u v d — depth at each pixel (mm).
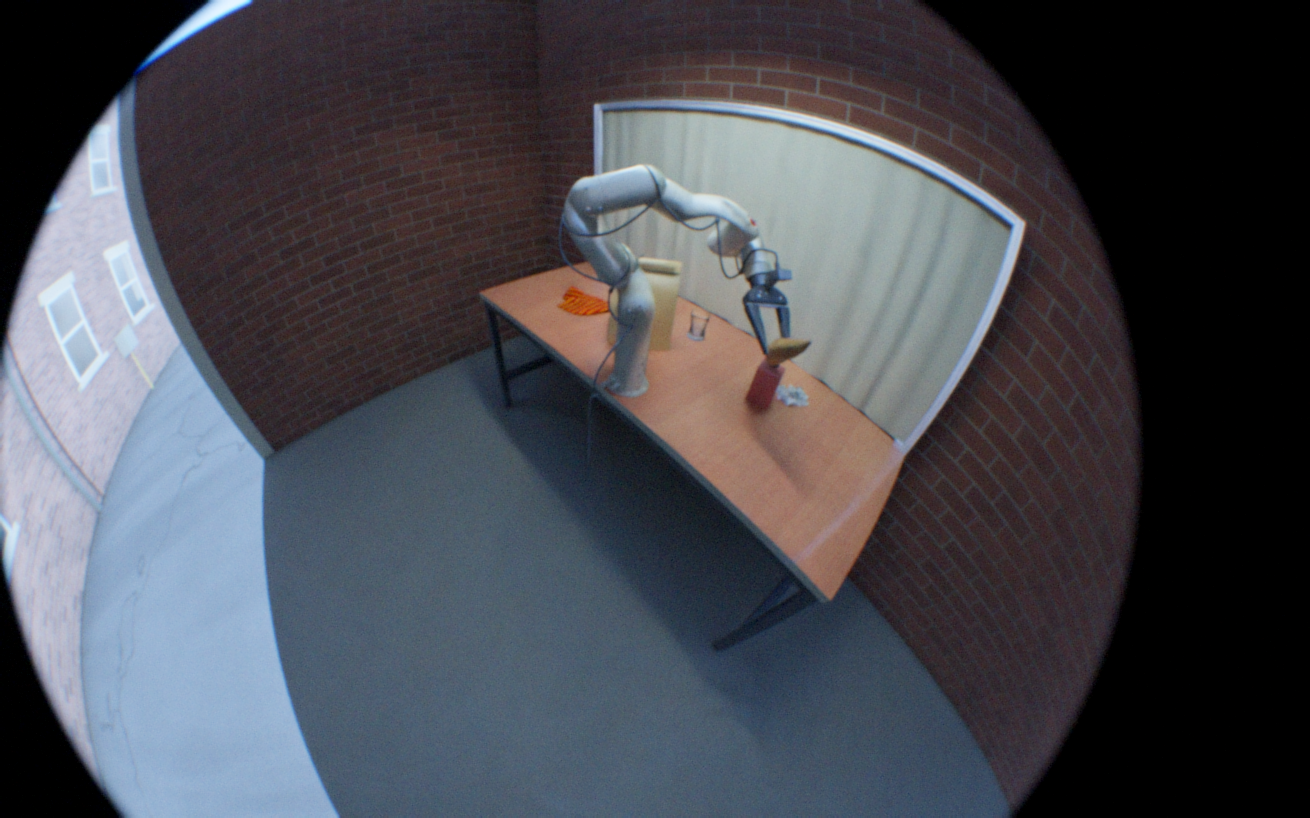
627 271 734
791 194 782
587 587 1365
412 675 1109
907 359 720
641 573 1395
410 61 871
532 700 1070
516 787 843
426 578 1389
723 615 1247
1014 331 342
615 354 939
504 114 1380
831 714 885
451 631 1240
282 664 1048
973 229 325
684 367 1089
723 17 440
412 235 1650
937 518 781
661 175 530
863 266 716
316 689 1007
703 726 964
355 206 1337
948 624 750
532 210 1953
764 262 675
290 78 573
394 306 1880
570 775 877
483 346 2480
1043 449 322
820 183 672
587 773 881
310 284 1459
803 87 489
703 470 815
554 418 2007
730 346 1181
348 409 2113
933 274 521
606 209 581
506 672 1140
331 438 1969
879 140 404
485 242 1944
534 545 1495
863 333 824
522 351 2479
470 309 2216
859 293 778
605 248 693
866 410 938
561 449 1852
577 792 831
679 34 612
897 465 793
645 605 1303
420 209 1568
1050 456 295
